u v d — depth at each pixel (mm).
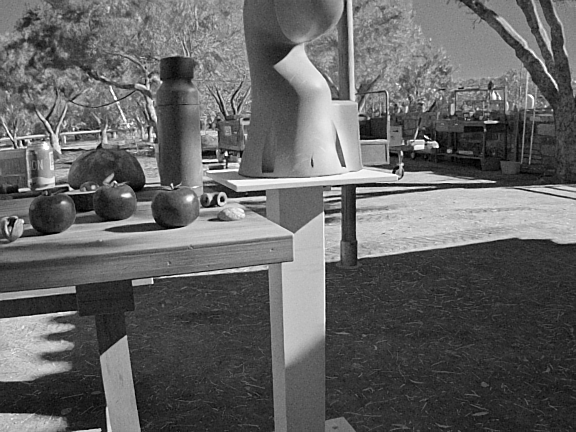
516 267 3064
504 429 1421
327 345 2114
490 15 7587
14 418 1523
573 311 2291
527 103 9470
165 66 914
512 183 7092
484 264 3169
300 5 974
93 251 569
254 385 1790
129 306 624
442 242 3792
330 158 1054
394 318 2373
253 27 1067
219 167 10167
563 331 2079
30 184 1154
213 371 1908
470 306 2468
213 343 2161
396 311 2460
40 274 544
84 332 2273
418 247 3672
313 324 1162
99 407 1632
